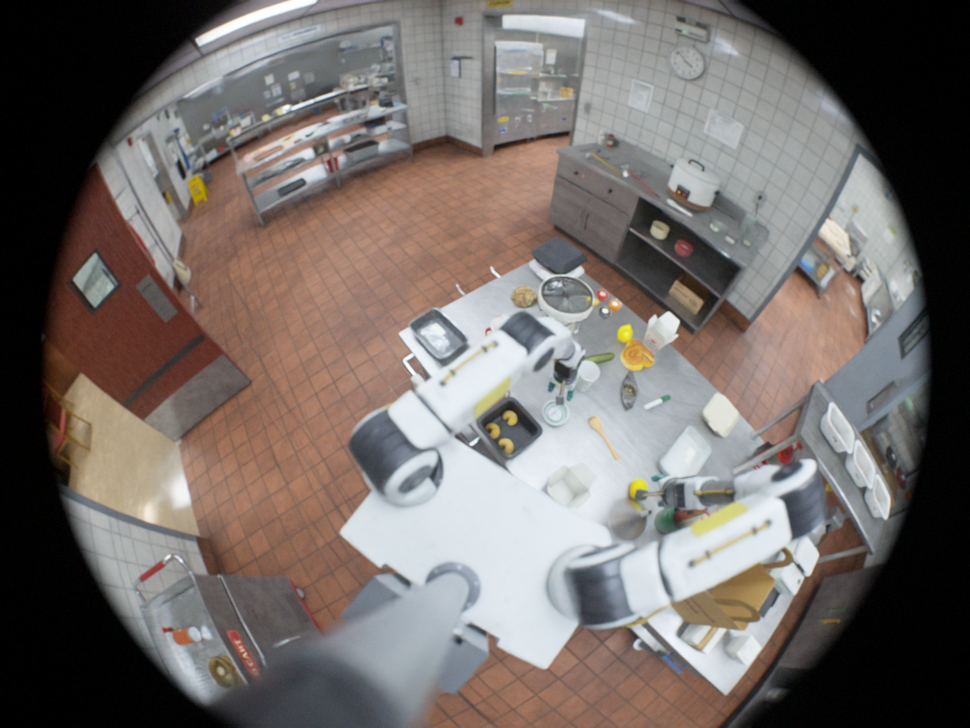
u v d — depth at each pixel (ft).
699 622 2.072
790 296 9.346
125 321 3.456
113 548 1.954
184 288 9.243
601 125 8.099
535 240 9.868
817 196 4.041
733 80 3.967
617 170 7.139
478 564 1.503
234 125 18.220
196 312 8.457
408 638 0.342
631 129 7.408
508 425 3.614
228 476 5.701
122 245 2.701
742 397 6.923
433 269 9.067
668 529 2.708
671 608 2.444
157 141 8.282
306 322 8.053
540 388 3.872
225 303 8.600
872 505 1.451
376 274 8.992
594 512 3.091
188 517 4.999
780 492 0.816
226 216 12.116
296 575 4.774
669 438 3.510
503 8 6.733
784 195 4.869
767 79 3.197
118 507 4.552
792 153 3.995
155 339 4.249
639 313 8.313
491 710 3.537
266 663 0.173
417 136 13.578
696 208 6.187
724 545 0.847
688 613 2.198
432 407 1.416
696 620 2.114
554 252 4.500
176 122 11.910
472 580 1.437
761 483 1.038
